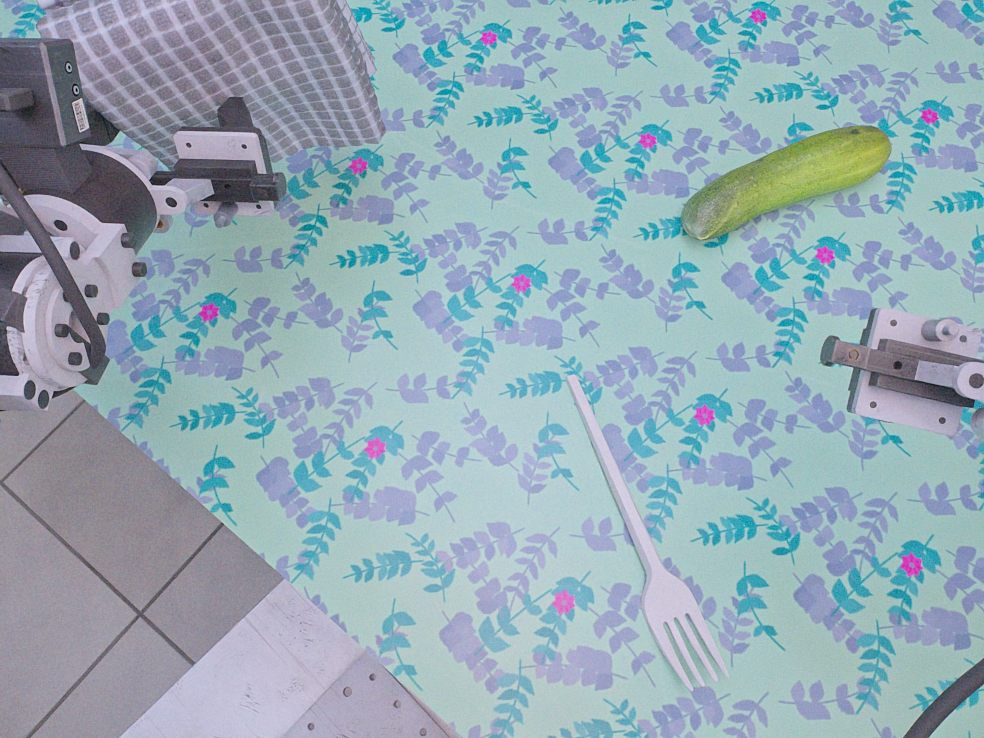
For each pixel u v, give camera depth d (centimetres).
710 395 60.0
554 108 68.8
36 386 33.8
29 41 34.5
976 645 54.0
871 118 68.5
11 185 31.2
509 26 71.9
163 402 59.8
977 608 54.8
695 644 53.0
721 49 71.0
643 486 57.7
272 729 81.2
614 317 62.2
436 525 56.7
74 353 34.4
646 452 58.5
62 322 33.8
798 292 62.9
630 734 52.1
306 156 67.2
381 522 56.8
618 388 60.2
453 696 52.9
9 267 33.4
